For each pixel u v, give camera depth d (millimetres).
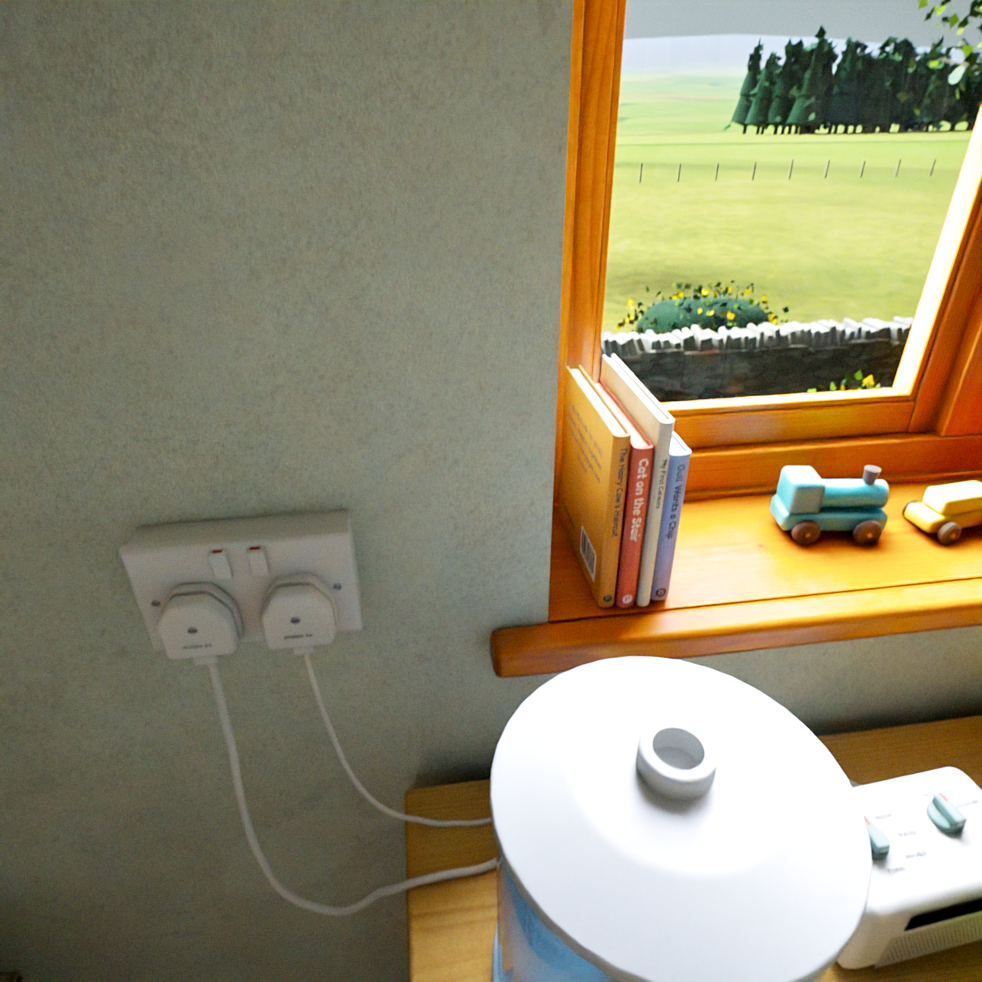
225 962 738
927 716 691
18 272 366
